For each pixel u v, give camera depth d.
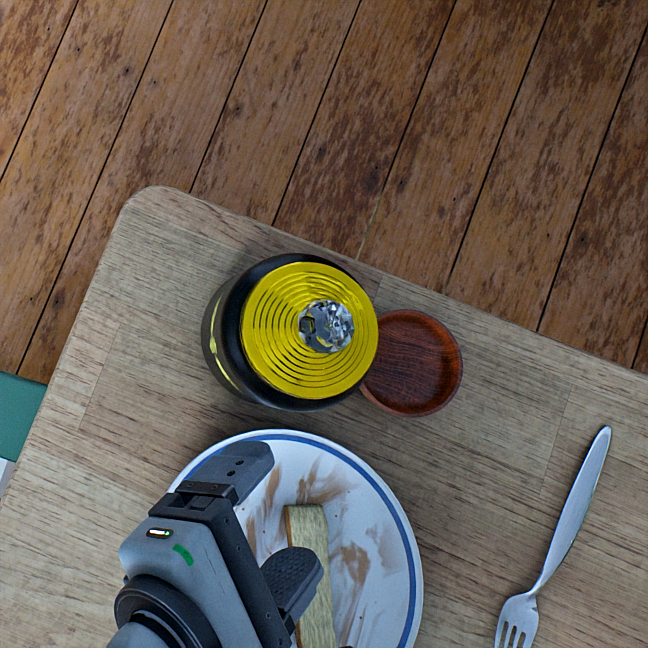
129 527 0.712
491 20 1.585
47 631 0.699
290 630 0.567
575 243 1.529
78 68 1.547
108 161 1.523
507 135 1.554
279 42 1.567
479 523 0.722
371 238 1.519
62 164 1.520
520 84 1.570
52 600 0.702
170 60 1.555
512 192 1.540
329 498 0.713
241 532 0.545
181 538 0.524
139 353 0.733
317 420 0.730
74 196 1.512
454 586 0.715
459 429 0.733
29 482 0.714
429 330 0.730
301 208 1.523
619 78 1.575
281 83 1.556
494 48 1.578
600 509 0.728
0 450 1.003
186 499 0.573
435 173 1.540
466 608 0.713
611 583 0.720
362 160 1.539
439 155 1.545
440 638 0.709
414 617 0.692
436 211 1.530
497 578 0.717
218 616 0.522
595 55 1.581
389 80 1.563
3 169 1.515
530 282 1.517
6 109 1.531
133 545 0.539
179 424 0.725
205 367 0.733
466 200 1.535
